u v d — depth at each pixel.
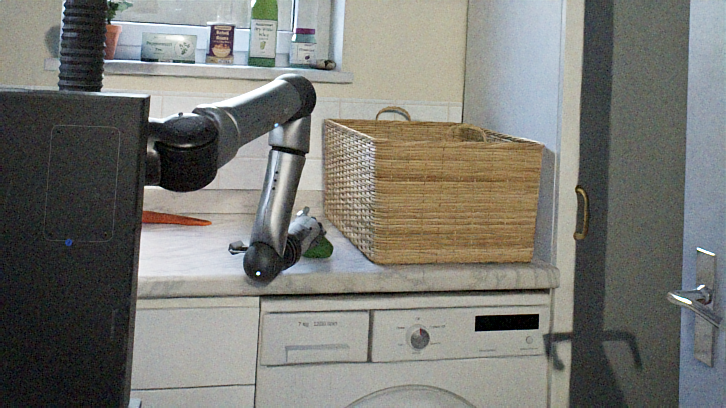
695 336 1.201
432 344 1.728
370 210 1.764
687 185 1.252
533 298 1.794
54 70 2.093
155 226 1.988
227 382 1.609
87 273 1.121
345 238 1.966
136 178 1.138
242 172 2.213
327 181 2.174
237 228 2.014
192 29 2.359
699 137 1.232
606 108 1.849
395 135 2.279
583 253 1.817
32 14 2.104
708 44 1.226
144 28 2.325
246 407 1.616
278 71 2.234
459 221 1.774
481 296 1.766
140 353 1.570
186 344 1.593
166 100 2.171
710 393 1.168
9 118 1.115
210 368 1.602
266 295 1.687
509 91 2.084
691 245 1.233
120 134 1.137
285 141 1.561
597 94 1.845
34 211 1.114
